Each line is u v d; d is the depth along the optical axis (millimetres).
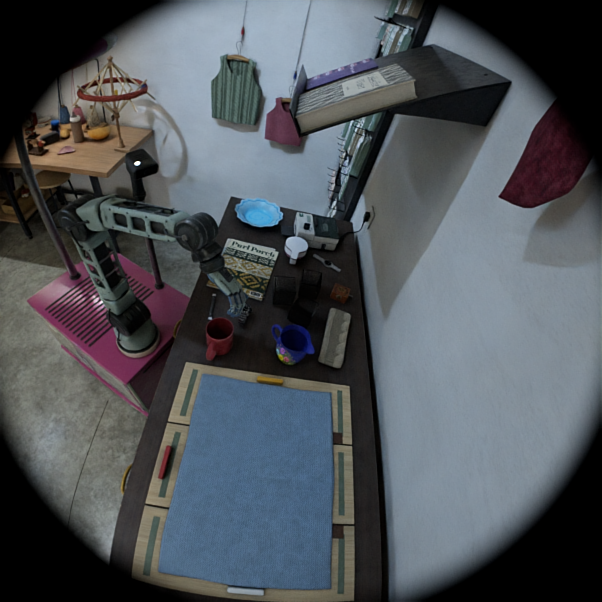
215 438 734
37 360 1655
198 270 2415
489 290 563
